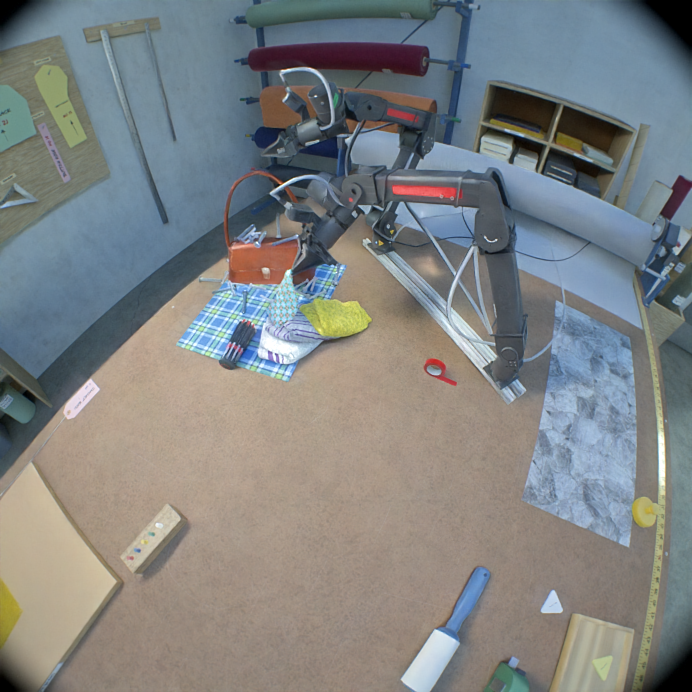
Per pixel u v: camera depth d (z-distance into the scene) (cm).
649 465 52.8
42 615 33.8
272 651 37.5
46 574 38.8
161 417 64.3
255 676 34.6
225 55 187.0
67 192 145.3
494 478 55.6
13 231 124.6
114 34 113.3
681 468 126.5
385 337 78.0
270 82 226.5
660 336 138.9
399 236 106.4
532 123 148.6
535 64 127.8
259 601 42.9
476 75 152.7
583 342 76.4
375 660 36.7
